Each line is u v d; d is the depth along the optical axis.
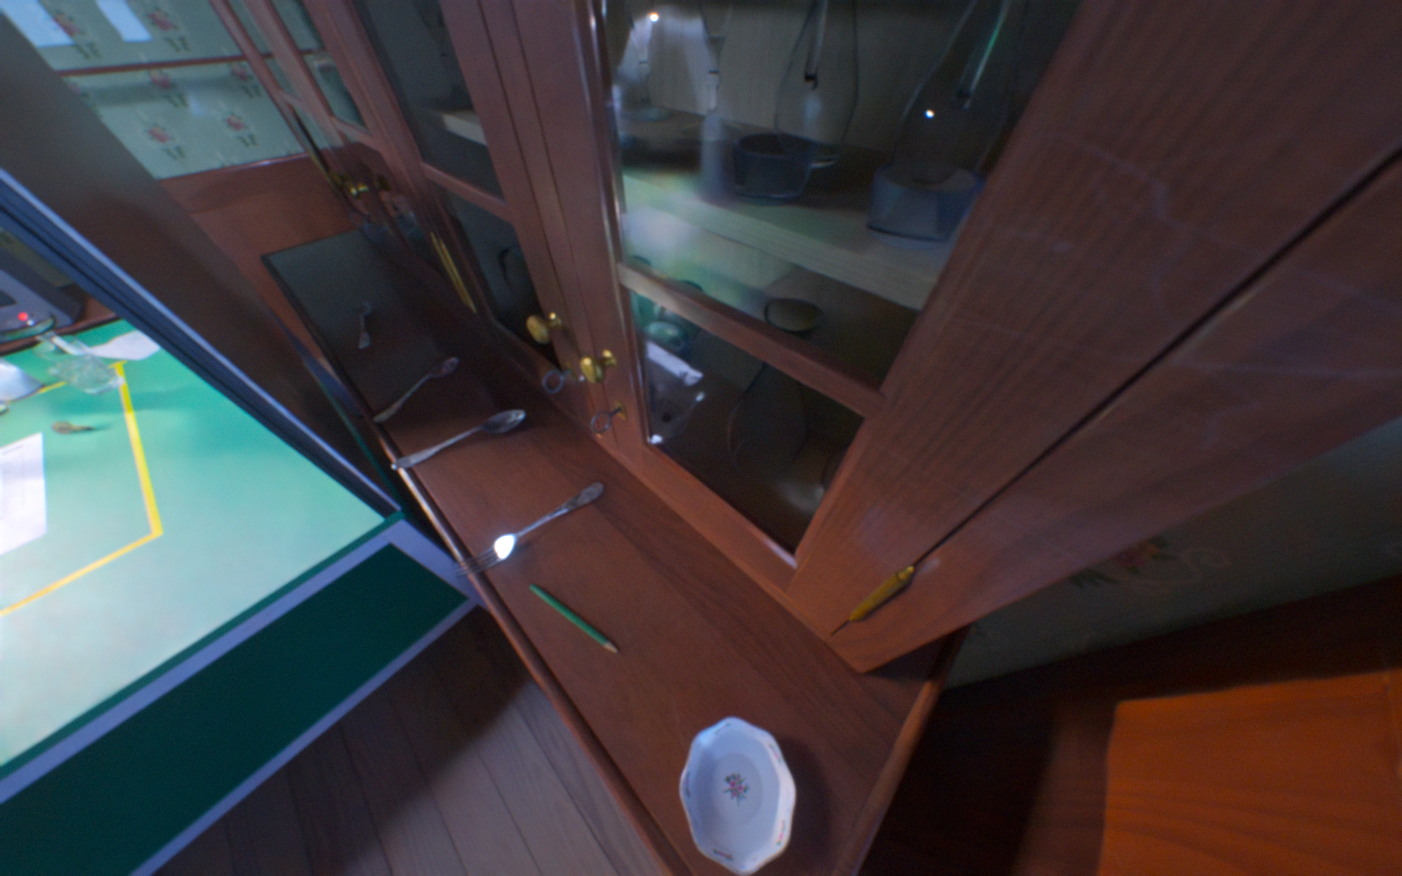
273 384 0.634
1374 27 0.076
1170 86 0.095
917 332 0.177
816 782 0.359
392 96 0.442
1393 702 0.236
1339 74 0.081
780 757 0.354
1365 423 0.103
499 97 0.291
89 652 0.652
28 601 0.708
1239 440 0.121
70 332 1.460
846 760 0.368
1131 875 0.302
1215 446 0.125
